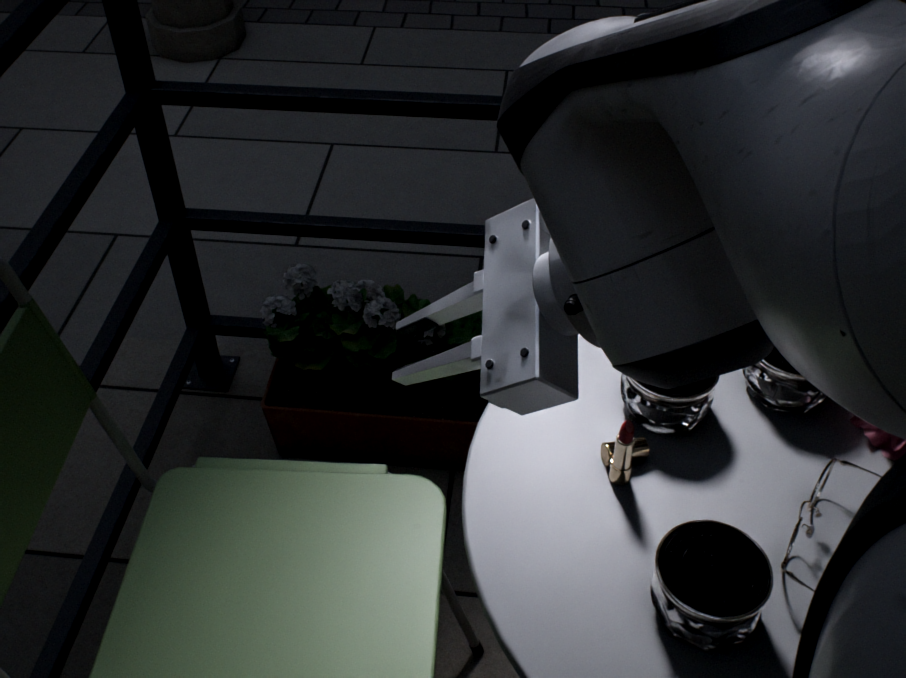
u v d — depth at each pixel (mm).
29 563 1713
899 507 115
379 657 1069
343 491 1235
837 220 226
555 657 765
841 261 225
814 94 257
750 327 451
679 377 470
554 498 878
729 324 448
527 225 649
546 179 467
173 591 1134
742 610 729
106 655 1076
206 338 1951
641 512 865
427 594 1125
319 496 1230
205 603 1122
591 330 589
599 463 906
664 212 444
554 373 609
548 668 759
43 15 1254
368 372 1859
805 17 280
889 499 117
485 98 1543
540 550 838
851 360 236
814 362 259
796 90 264
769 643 771
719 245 446
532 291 625
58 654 1417
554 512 866
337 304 1705
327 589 1132
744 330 450
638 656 765
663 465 903
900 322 208
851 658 110
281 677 1054
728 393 968
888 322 213
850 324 230
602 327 478
